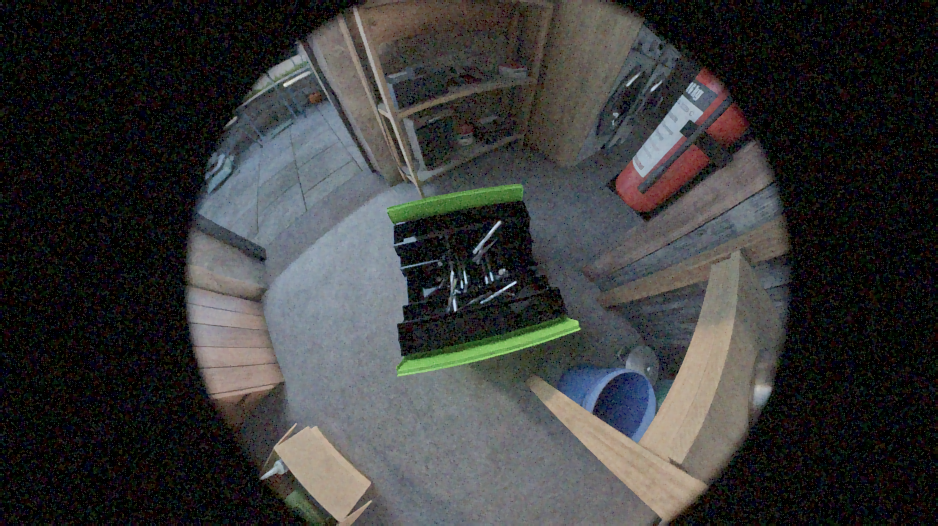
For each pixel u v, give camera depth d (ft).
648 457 0.420
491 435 1.819
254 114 3.488
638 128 4.900
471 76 1.779
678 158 0.777
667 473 0.319
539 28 1.536
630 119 3.075
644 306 1.915
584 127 2.416
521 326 1.759
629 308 2.172
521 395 2.003
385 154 2.394
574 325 1.501
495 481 1.599
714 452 0.308
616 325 2.344
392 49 1.228
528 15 1.435
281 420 1.547
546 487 1.570
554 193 3.113
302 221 2.699
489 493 1.533
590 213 3.013
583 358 2.178
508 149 3.511
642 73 1.551
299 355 1.930
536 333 1.570
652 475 0.351
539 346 2.218
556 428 1.864
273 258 2.405
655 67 1.739
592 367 1.796
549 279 2.531
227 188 3.171
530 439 1.812
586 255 2.703
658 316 1.791
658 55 1.460
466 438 1.792
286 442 1.074
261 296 2.147
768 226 0.489
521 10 1.397
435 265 2.078
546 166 3.381
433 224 2.129
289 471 1.165
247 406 1.224
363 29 0.654
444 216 2.057
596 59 1.478
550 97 2.410
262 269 2.246
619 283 2.078
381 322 2.207
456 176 3.131
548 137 3.088
